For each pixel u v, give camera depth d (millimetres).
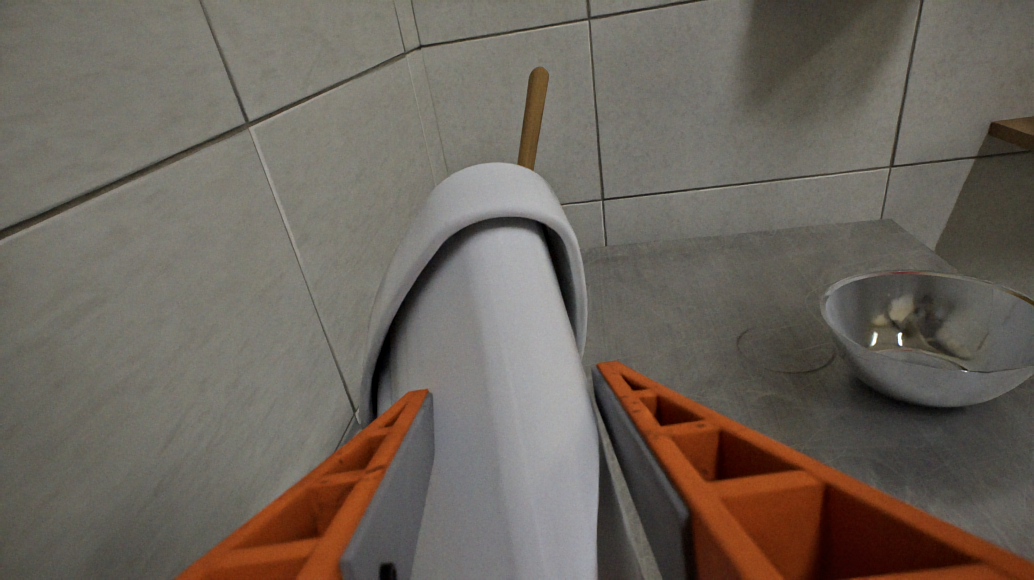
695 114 801
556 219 106
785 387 521
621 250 828
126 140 282
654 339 620
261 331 377
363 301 539
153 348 288
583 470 76
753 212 862
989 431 444
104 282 263
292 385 408
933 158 797
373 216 580
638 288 723
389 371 143
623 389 85
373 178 588
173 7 323
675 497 52
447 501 87
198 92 337
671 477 55
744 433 62
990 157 789
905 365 432
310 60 475
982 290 503
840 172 821
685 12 741
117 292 270
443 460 92
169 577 287
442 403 97
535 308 94
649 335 628
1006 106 756
